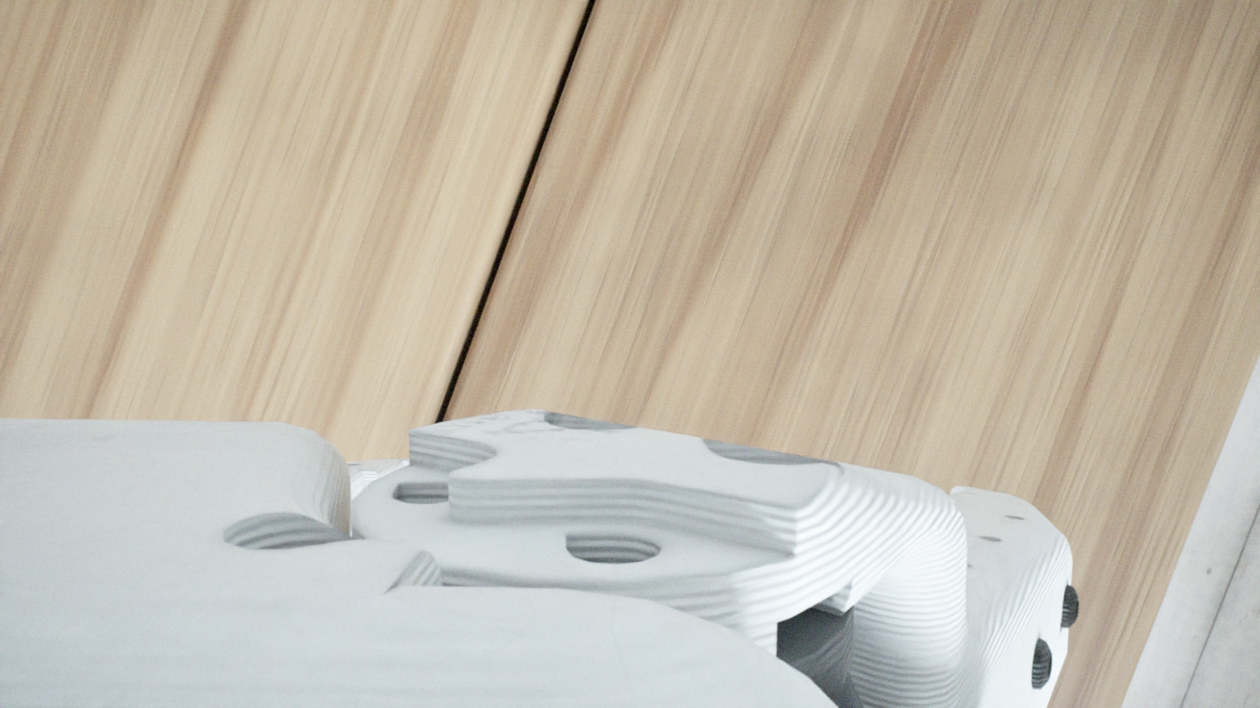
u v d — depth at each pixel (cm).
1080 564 17.4
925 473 17.3
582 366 17.3
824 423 17.3
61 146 17.3
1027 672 6.3
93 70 17.2
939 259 17.2
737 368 17.3
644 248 17.2
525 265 17.3
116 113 17.2
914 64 17.1
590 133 17.2
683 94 17.2
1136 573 17.4
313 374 17.4
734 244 17.2
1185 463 17.3
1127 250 17.2
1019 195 17.2
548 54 17.1
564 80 17.9
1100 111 17.1
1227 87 17.1
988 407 17.3
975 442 17.3
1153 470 17.3
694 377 17.3
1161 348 17.2
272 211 17.3
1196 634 93.9
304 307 17.3
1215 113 17.1
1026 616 6.2
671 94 17.2
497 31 17.1
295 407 17.4
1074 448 17.3
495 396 17.3
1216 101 17.1
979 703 5.1
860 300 17.3
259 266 17.3
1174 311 17.2
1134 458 17.3
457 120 17.2
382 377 17.4
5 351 17.4
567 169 17.2
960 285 17.2
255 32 17.2
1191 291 17.2
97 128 17.2
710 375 17.3
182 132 17.2
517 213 18.1
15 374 17.4
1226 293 17.2
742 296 17.3
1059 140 17.1
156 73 17.2
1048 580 7.0
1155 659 94.0
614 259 17.3
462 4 17.1
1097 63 17.1
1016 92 17.1
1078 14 17.1
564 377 17.3
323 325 17.3
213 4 17.2
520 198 17.9
